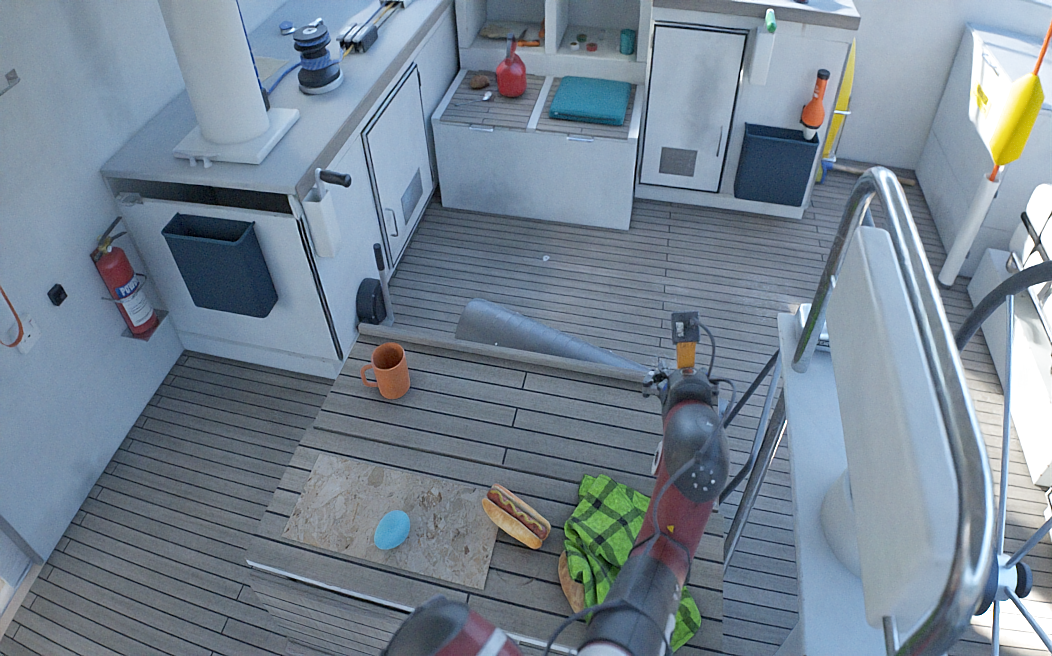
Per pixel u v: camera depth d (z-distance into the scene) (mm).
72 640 1809
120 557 2001
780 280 2788
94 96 1983
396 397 1438
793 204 2863
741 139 2844
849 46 2454
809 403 1060
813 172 2853
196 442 2310
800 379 1096
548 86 3089
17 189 1738
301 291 2195
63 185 1912
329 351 2381
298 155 2012
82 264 2037
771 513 2046
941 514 555
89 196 2028
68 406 2041
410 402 1435
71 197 1952
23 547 1893
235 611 1883
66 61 1843
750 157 2772
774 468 2158
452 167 3071
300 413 2387
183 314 2468
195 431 2344
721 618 1091
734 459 2188
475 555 1183
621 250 2961
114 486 2186
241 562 1991
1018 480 2064
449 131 2944
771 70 2608
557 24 3028
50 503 1993
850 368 806
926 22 2866
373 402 1438
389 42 2589
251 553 1199
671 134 2897
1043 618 1737
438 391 1454
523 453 1333
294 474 1316
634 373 1442
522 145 2898
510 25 3364
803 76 2587
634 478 1284
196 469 2230
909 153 3315
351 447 1357
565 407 1411
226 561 1993
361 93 2285
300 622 1277
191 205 2057
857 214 881
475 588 1144
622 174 2869
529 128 2834
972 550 467
